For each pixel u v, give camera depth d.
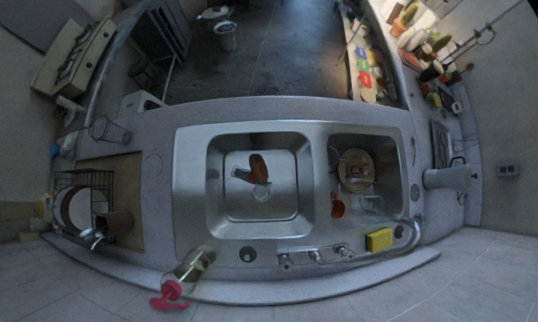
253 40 1.535
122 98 1.038
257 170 0.532
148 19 0.805
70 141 0.446
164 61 1.406
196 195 0.427
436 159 0.427
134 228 0.410
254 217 0.588
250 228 0.503
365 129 0.453
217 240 0.412
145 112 0.466
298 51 1.513
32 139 0.295
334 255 0.389
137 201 0.422
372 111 0.466
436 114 0.476
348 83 1.465
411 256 0.358
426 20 0.393
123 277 0.305
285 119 0.458
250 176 0.556
